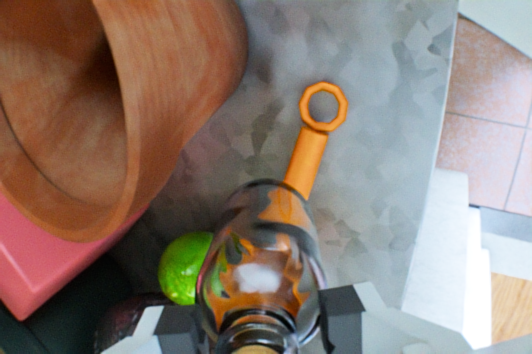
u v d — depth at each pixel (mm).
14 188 185
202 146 276
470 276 819
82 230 164
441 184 984
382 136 220
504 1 798
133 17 115
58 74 213
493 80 905
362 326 91
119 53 112
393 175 228
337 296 99
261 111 245
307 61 219
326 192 252
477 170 1024
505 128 942
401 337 80
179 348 91
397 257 251
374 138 223
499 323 1195
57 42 204
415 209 231
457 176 1025
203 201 299
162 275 266
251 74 236
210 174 284
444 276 675
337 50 209
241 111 251
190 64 156
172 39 131
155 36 123
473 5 835
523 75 865
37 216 180
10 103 193
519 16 798
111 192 186
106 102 236
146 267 369
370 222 248
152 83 124
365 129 223
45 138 205
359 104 218
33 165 199
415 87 200
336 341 92
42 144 203
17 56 187
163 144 140
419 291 644
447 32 181
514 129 932
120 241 369
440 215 854
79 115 222
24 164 196
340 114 216
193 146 280
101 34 227
